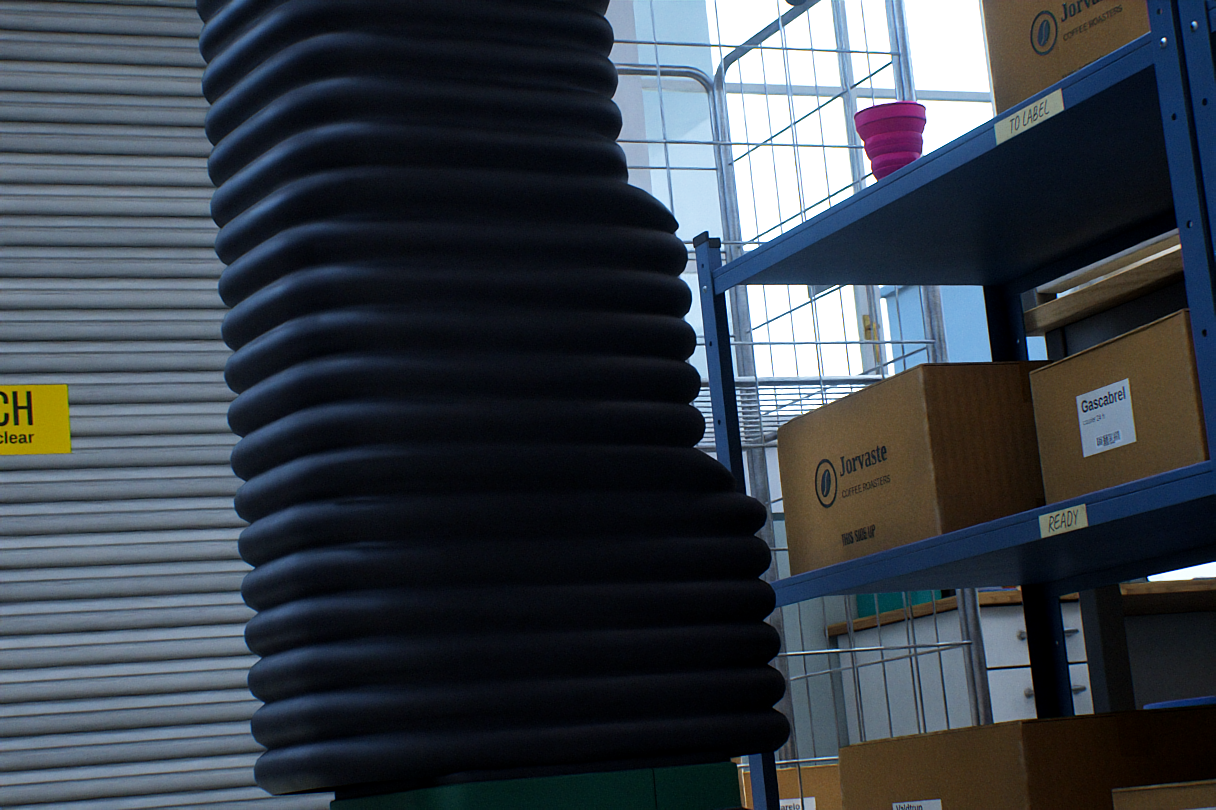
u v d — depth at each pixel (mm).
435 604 2238
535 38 2379
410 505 2248
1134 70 2295
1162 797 2409
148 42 5919
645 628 2346
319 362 2254
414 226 2281
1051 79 2529
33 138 5761
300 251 2275
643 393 2384
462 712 2230
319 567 2229
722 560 2407
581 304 2366
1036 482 2754
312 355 2269
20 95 5772
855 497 2880
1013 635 5815
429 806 2217
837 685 6369
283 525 2263
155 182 5864
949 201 2802
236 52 2391
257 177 2347
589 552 2325
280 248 2292
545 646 2282
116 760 5556
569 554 2314
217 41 2450
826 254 3010
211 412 5796
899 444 2781
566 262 2369
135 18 5925
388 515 2239
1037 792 2600
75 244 5761
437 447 2252
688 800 2330
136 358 5752
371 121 2270
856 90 6912
